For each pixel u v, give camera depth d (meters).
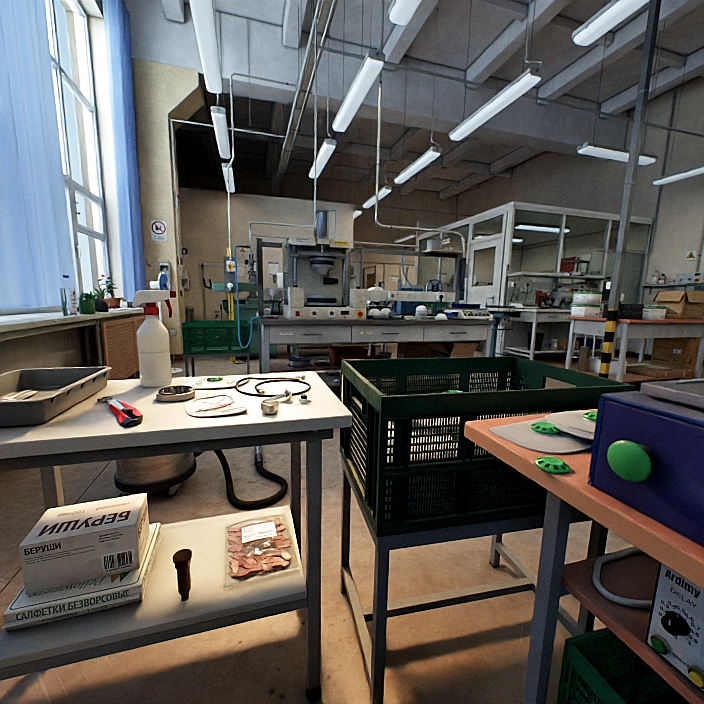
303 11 4.279
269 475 1.798
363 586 1.143
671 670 0.482
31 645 0.636
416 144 8.422
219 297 7.032
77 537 0.708
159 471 1.550
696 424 0.302
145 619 0.692
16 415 0.582
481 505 0.753
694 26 4.700
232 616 0.724
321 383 0.933
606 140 6.711
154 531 0.884
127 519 0.760
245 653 0.920
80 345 3.300
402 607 0.954
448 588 1.141
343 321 2.729
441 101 5.653
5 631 0.662
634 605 0.578
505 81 5.919
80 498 1.603
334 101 5.255
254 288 5.036
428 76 5.529
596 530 0.833
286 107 6.898
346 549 1.091
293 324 2.621
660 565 0.490
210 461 1.987
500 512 0.740
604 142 6.705
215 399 0.739
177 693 0.825
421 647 0.946
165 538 0.923
